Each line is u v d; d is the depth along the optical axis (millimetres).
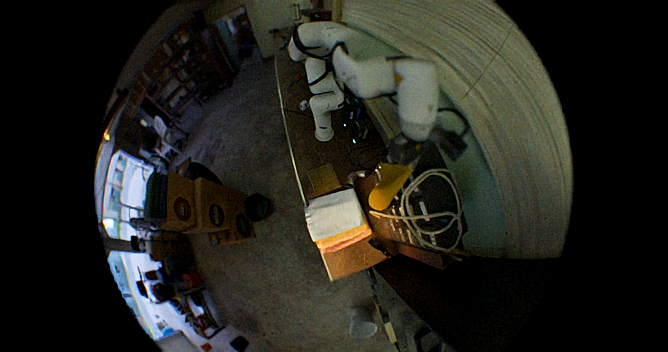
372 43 556
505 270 106
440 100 409
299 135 876
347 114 764
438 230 307
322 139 852
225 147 1915
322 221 689
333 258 670
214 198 990
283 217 1609
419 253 451
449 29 130
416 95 154
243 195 1581
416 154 242
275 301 1279
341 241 686
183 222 590
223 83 2321
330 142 857
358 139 815
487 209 309
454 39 143
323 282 1386
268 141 1912
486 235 309
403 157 239
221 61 1808
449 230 313
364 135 795
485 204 320
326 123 719
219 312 1078
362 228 682
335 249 655
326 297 1323
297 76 1056
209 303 1104
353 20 477
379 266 686
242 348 703
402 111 199
